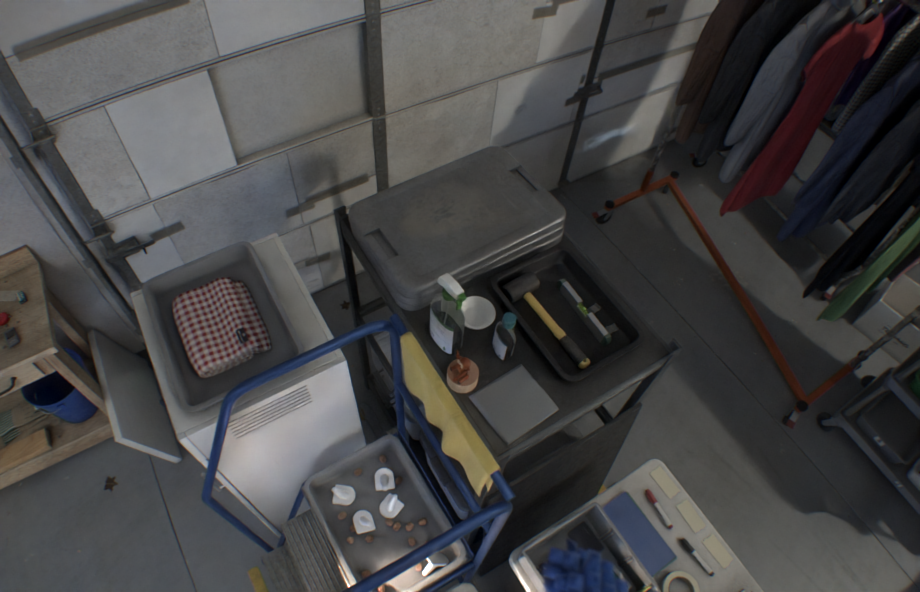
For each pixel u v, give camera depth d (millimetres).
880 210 1957
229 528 2347
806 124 2290
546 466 1664
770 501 2474
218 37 1734
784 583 2269
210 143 2012
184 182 2074
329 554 1851
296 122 2197
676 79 3305
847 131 1862
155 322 1439
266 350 1450
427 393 1221
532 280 1584
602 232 3356
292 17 1818
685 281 3169
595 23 2584
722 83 2246
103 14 1487
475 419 1412
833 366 2882
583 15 2505
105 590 2169
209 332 1434
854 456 2598
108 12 1491
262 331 1484
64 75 1546
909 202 2063
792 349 2936
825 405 2752
